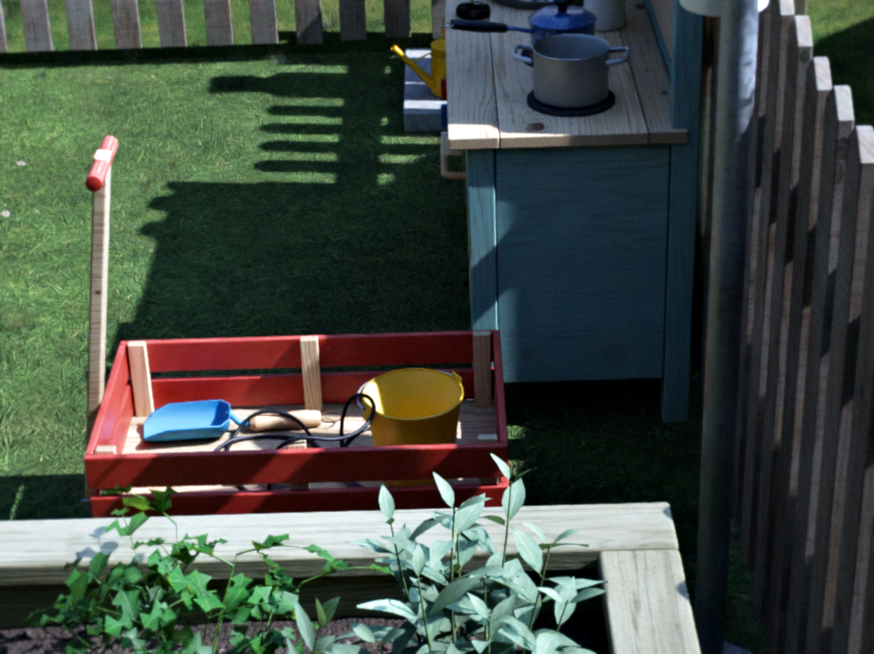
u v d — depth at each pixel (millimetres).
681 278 3078
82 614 1501
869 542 1960
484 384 2970
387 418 2696
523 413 3256
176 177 4254
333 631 1715
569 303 3104
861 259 1939
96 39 5154
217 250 3896
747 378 2706
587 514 1731
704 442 2378
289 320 3601
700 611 2500
